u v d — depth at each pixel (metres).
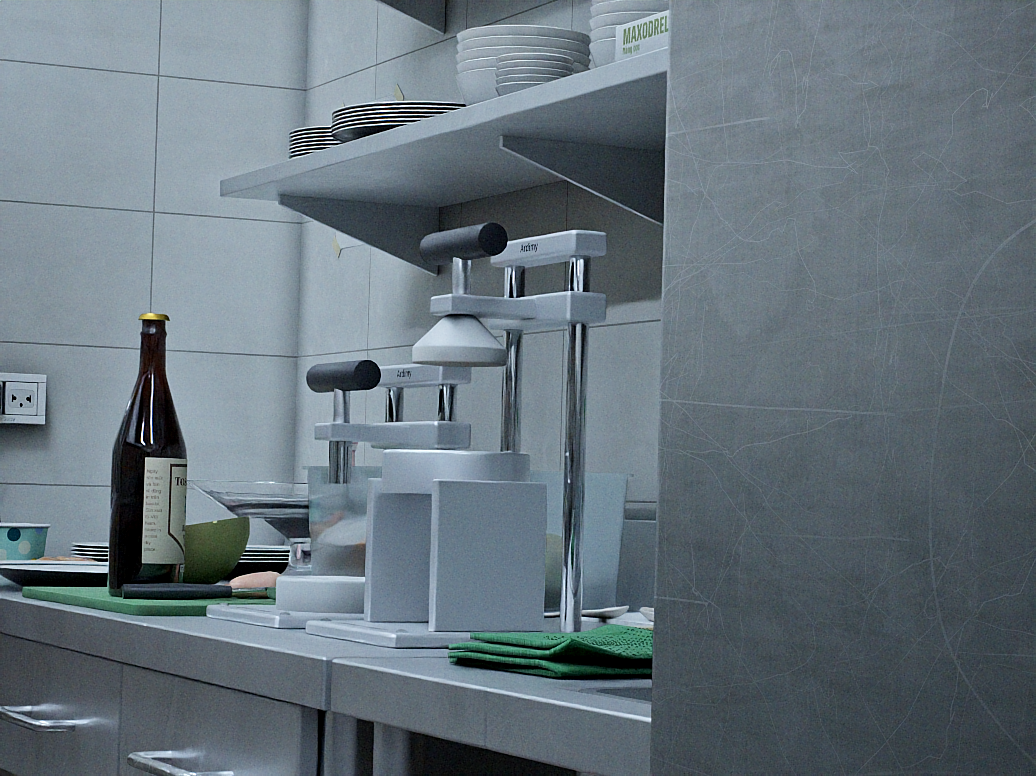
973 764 0.863
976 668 0.864
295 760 1.947
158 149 3.680
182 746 2.189
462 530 2.047
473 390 3.204
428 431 2.332
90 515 3.621
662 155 2.721
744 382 1.010
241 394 3.726
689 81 1.060
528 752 1.565
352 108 2.924
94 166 3.637
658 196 2.717
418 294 3.374
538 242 2.148
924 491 0.896
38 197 3.600
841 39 0.957
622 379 2.849
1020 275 0.852
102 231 3.640
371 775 1.921
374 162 2.882
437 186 3.092
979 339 0.871
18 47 3.593
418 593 2.177
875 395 0.926
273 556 3.381
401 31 3.465
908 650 0.900
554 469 2.991
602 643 1.803
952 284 0.886
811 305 0.968
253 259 3.740
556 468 2.987
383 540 2.164
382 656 1.902
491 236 2.081
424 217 3.311
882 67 0.931
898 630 0.906
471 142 2.696
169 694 2.226
